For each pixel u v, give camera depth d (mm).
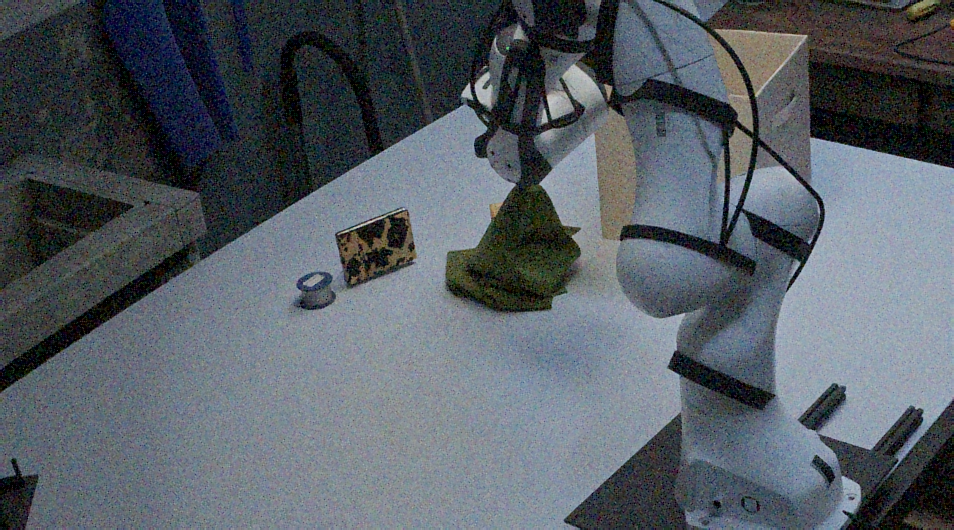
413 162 2659
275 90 3231
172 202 2381
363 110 3199
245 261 2371
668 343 2113
